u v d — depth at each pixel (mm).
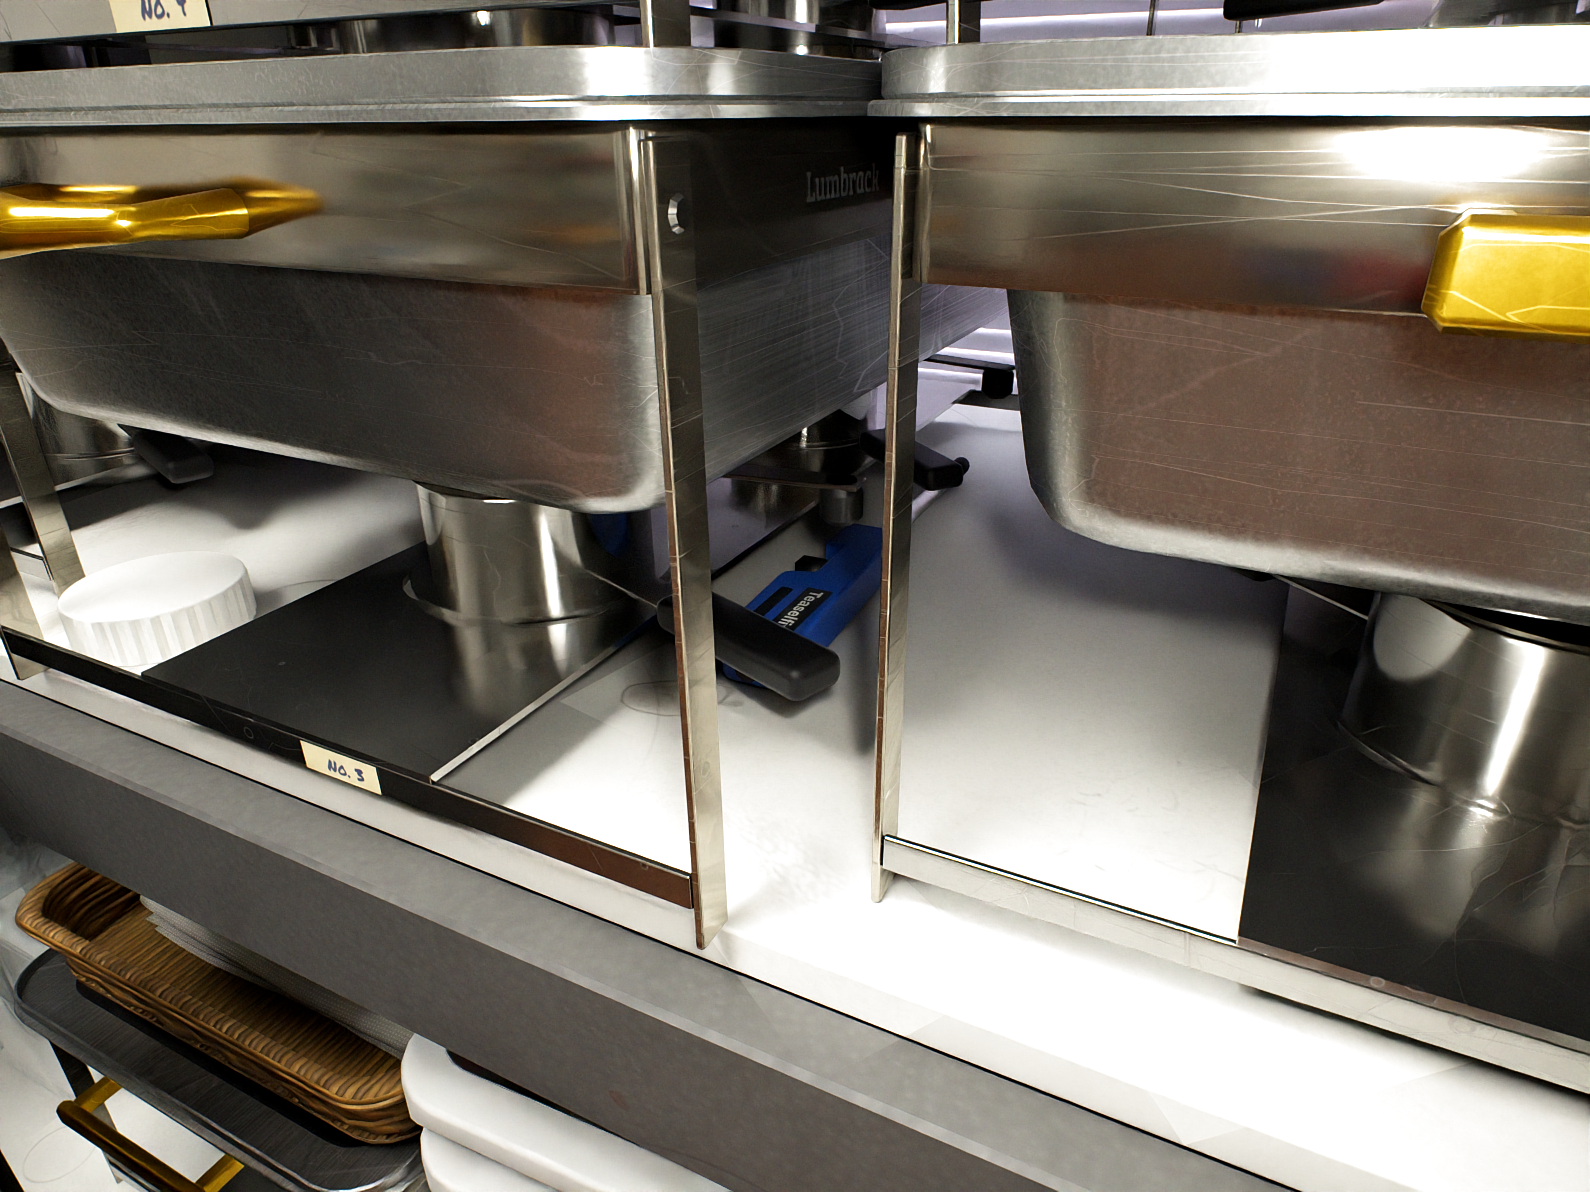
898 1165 254
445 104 184
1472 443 191
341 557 521
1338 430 201
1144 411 217
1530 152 159
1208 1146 234
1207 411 211
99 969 615
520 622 389
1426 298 142
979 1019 253
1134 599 468
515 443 255
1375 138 168
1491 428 189
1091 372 218
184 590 434
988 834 318
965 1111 247
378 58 191
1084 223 193
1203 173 181
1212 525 224
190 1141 804
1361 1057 241
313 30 696
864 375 354
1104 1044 246
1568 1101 230
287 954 367
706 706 248
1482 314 137
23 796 424
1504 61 147
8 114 243
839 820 324
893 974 266
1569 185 159
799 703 389
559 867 307
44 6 245
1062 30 795
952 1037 258
